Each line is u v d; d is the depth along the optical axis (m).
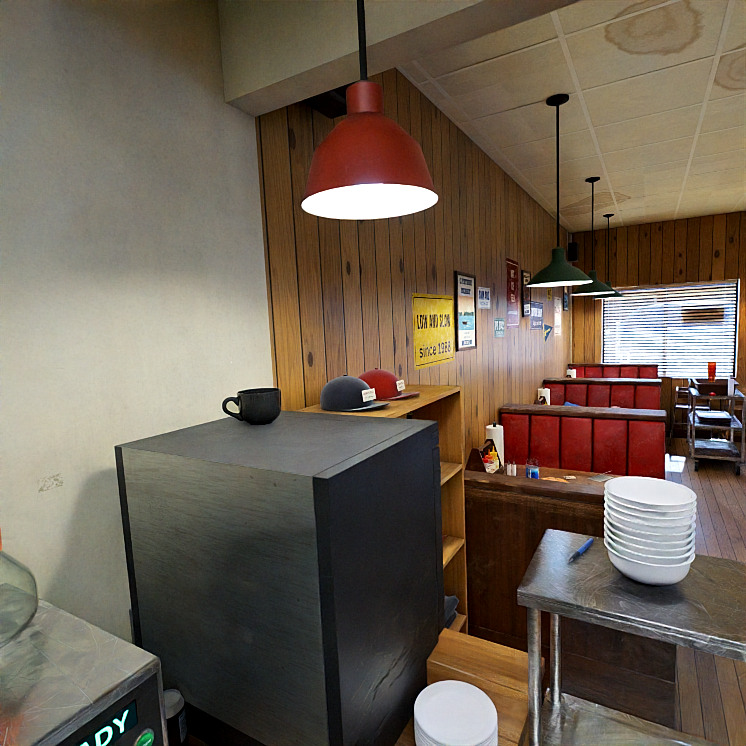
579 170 4.021
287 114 1.593
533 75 2.393
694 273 6.387
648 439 3.351
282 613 0.817
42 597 0.968
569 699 1.162
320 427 1.104
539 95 2.615
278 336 1.571
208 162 1.313
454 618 2.112
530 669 0.926
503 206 3.924
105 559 1.079
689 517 0.847
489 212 3.589
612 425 3.464
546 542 1.084
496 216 3.752
